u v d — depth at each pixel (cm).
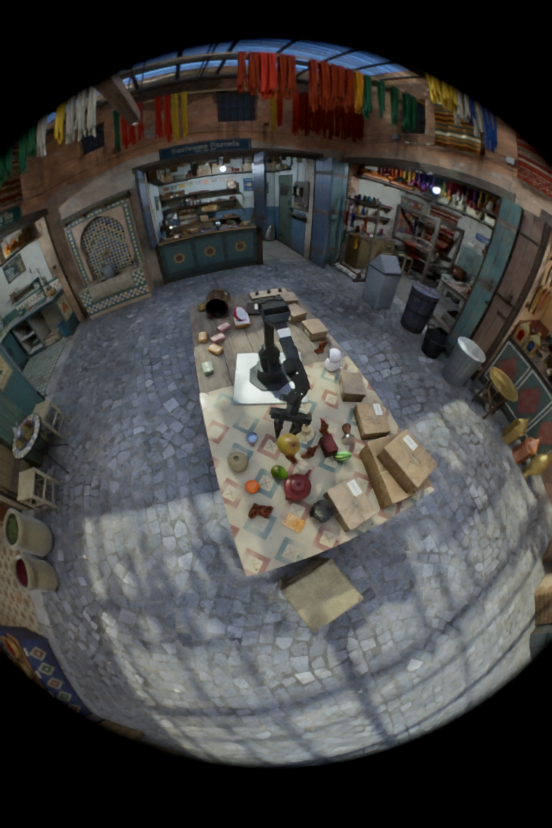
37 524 103.5
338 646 85.1
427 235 368.0
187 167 308.6
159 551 127.3
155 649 77.0
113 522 136.0
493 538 111.3
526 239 71.3
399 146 132.6
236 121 150.8
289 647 87.6
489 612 65.8
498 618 55.4
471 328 193.9
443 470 158.4
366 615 98.4
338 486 76.0
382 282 264.8
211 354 127.9
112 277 295.3
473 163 65.0
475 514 129.5
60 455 166.1
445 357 245.7
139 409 200.6
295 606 78.7
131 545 127.2
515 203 54.7
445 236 321.6
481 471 152.3
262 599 110.9
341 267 384.3
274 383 111.5
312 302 309.0
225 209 438.6
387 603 101.5
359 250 370.8
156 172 209.2
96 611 86.0
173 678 61.0
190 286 355.2
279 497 81.2
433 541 124.2
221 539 136.0
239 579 119.5
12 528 75.8
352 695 50.6
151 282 352.0
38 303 229.3
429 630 77.8
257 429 98.7
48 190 110.1
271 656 82.9
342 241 357.1
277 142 201.2
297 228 412.8
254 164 229.9
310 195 312.6
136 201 224.6
